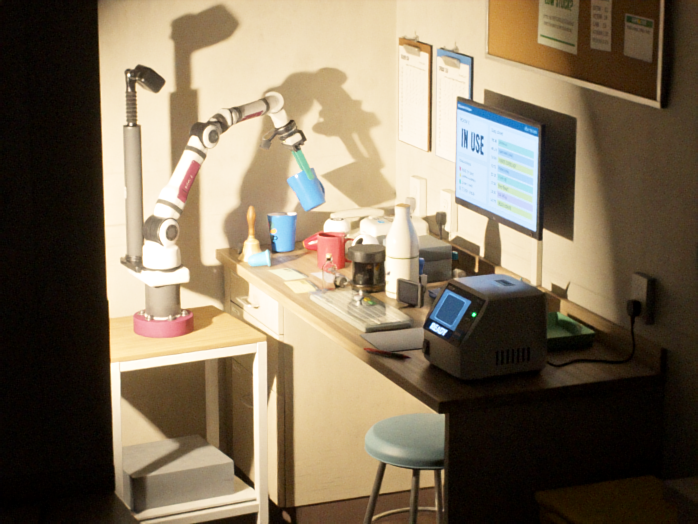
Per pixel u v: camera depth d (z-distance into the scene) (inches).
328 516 222.76
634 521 166.16
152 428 232.57
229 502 215.80
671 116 176.20
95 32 132.45
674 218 177.33
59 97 132.54
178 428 233.83
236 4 224.46
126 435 231.53
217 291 231.68
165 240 210.99
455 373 177.99
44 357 136.36
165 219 210.89
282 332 215.22
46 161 133.21
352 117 233.08
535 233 195.35
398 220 205.90
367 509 206.73
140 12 220.44
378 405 221.73
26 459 137.58
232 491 217.66
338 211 231.27
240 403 229.99
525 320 178.27
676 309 178.48
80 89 132.96
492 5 206.78
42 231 134.23
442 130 221.57
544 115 199.19
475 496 176.57
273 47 227.33
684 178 175.10
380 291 210.16
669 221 178.20
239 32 225.36
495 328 177.15
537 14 197.42
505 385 177.35
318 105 231.09
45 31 131.16
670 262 178.70
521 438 177.00
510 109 206.29
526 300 178.02
